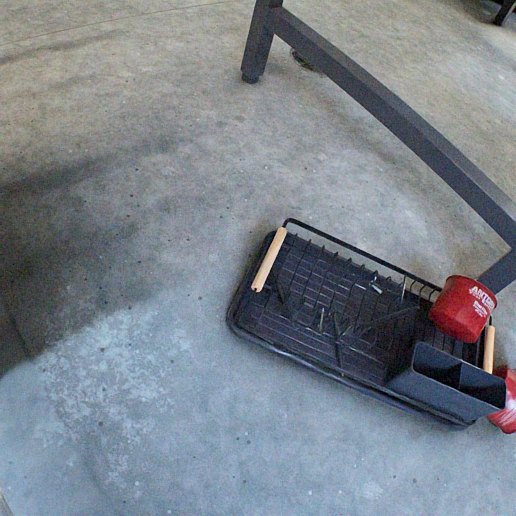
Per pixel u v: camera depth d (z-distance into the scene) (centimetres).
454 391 57.6
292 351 70.8
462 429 66.6
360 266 81.1
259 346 68.6
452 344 78.7
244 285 73.4
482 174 74.1
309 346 72.1
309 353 71.2
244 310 65.7
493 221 72.5
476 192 72.9
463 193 75.2
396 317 71.2
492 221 72.7
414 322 74.8
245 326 65.0
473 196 73.7
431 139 76.2
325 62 86.9
